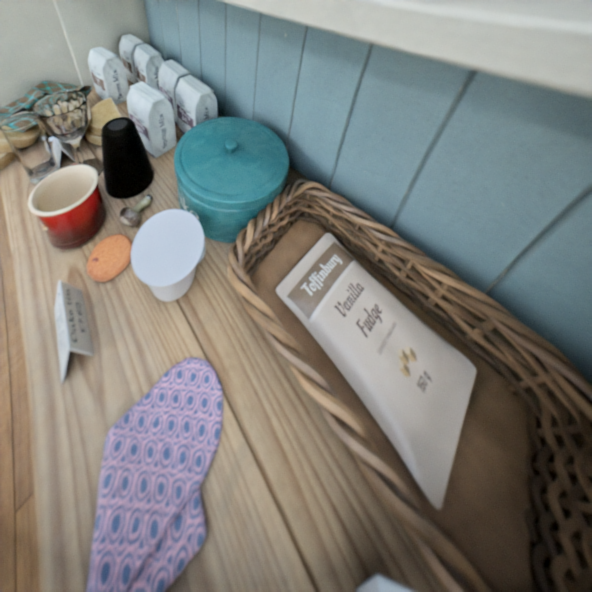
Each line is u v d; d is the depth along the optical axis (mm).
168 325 366
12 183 554
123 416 307
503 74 112
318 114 478
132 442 293
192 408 311
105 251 429
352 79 408
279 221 442
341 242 445
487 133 316
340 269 386
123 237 447
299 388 326
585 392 293
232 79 639
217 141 504
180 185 442
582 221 293
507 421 317
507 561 264
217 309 378
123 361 342
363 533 270
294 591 252
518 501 284
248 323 367
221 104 715
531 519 278
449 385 316
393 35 134
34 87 797
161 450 290
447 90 328
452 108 332
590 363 334
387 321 340
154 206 503
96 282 406
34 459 298
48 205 448
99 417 312
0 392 989
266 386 326
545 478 287
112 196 520
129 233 462
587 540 251
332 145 478
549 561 264
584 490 269
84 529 270
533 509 282
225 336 357
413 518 232
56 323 370
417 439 286
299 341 349
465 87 318
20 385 996
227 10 571
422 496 279
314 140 506
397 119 380
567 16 104
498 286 368
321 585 254
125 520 263
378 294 363
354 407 313
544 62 104
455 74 317
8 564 786
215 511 273
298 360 287
